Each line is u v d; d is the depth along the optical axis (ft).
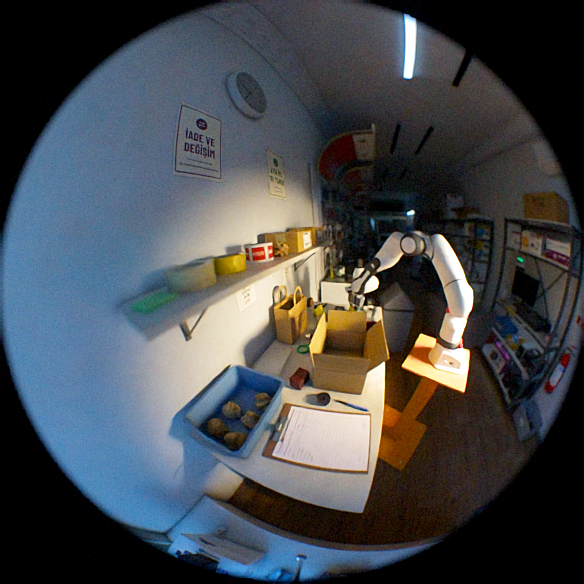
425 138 4.949
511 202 2.717
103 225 0.714
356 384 1.790
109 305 0.823
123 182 0.769
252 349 2.609
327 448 1.220
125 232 0.900
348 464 1.010
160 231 1.197
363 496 0.653
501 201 3.419
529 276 2.116
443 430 2.475
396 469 2.047
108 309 0.814
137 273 1.045
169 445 1.077
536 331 1.377
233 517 0.876
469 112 1.685
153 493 0.533
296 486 0.858
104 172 0.583
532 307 1.893
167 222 1.245
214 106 1.271
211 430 1.323
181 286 0.992
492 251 4.904
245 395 1.960
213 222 1.752
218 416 1.613
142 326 0.609
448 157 6.008
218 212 1.796
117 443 0.559
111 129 0.446
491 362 3.374
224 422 1.542
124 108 0.423
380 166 10.525
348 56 1.558
